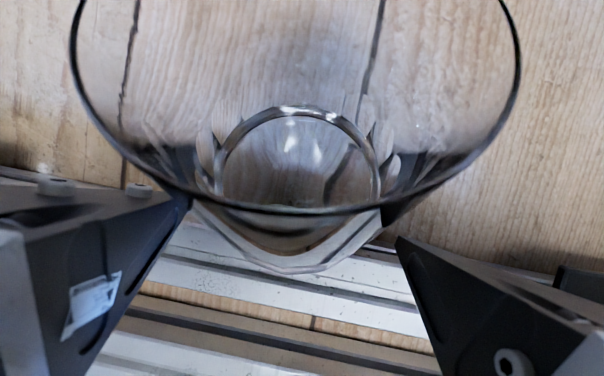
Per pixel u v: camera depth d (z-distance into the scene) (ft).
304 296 0.499
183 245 0.502
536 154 0.568
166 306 0.635
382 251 0.560
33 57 0.609
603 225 0.578
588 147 0.560
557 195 0.576
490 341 0.192
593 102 0.548
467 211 0.592
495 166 0.576
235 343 0.562
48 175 0.632
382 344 0.644
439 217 0.597
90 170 0.634
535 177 0.574
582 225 0.580
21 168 0.645
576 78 0.545
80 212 0.172
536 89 0.552
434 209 0.596
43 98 0.619
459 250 0.604
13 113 0.628
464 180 0.584
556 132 0.560
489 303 0.197
